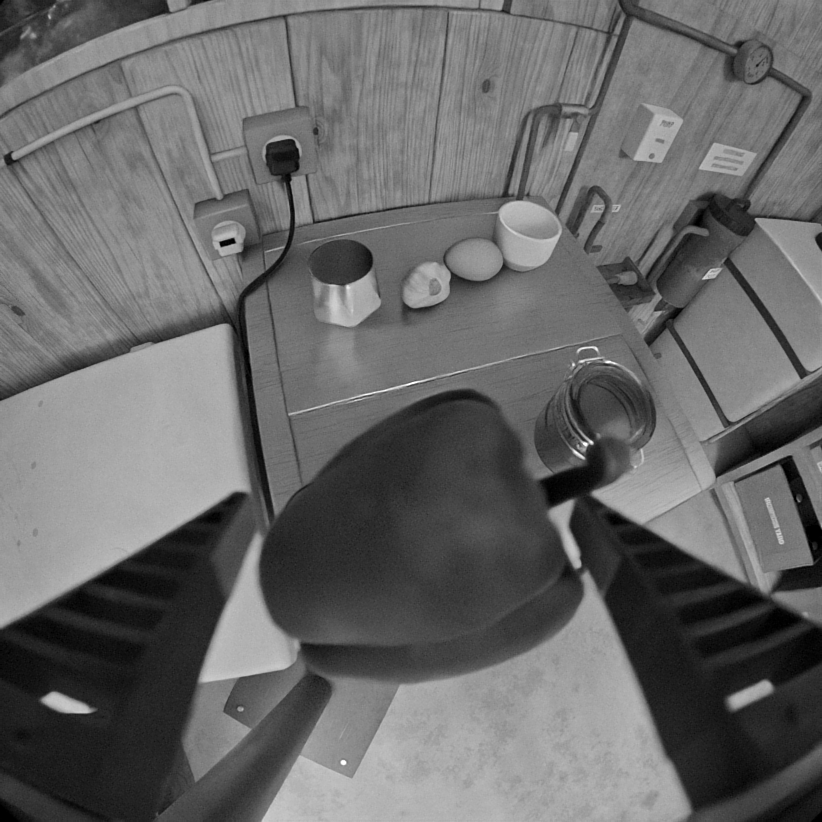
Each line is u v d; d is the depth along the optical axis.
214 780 0.352
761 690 1.008
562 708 1.037
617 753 0.951
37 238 0.393
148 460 0.486
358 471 0.086
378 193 0.578
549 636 0.086
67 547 0.417
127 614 0.057
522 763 0.950
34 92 0.244
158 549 0.071
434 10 0.335
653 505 0.400
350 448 0.110
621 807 0.847
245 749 0.472
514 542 0.069
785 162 0.671
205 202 0.476
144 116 0.337
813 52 0.359
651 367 0.482
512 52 0.402
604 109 0.493
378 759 0.947
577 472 0.087
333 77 0.387
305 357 0.455
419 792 0.899
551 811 0.860
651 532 0.081
